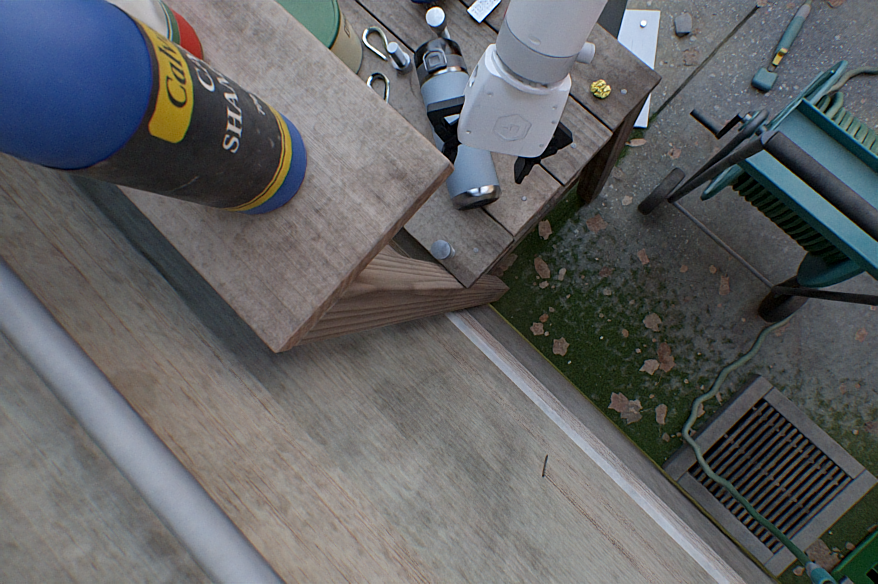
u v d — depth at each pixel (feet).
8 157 1.176
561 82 1.521
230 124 0.810
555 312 5.277
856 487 4.661
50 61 0.550
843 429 4.833
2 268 0.726
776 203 3.621
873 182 2.876
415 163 1.050
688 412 5.045
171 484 0.656
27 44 0.535
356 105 1.074
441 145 2.422
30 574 0.581
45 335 0.695
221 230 1.109
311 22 2.390
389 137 1.061
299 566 0.878
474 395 2.467
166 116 0.684
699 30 5.166
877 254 2.858
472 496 1.594
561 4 1.232
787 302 4.450
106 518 0.685
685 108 5.164
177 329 1.128
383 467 1.326
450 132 1.774
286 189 1.030
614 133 2.917
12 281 0.721
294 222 1.085
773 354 4.950
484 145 1.722
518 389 3.289
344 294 1.145
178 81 0.700
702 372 5.040
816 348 4.895
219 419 1.010
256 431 1.056
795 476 4.742
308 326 1.115
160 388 0.966
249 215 1.101
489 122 1.626
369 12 2.790
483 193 2.374
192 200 0.890
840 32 4.976
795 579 4.843
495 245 2.612
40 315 0.711
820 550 4.814
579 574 1.689
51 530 0.629
